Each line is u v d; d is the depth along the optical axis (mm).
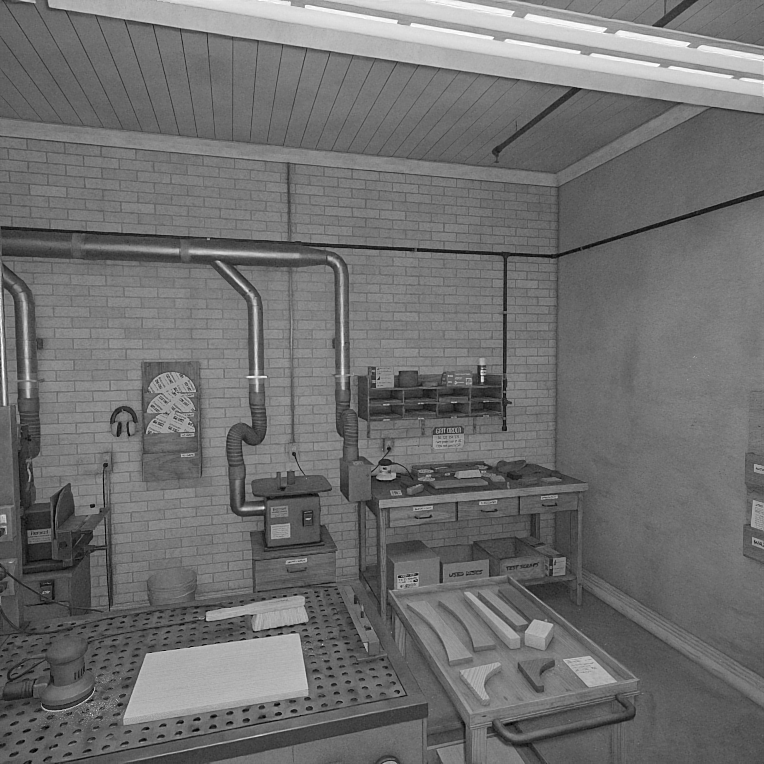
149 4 1422
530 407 4365
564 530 4350
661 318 3327
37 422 3275
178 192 3565
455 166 4028
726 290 2892
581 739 2499
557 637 1925
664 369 3312
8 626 1812
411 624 1962
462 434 4209
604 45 1588
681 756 2397
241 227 3684
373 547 4058
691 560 3150
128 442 3556
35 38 2429
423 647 1833
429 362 4107
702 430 3056
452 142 3623
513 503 3599
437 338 4116
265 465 3808
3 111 3147
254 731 1329
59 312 3410
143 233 3519
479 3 1456
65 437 3454
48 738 1316
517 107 3119
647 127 3349
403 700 1442
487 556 3844
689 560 3164
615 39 1584
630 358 3591
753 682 2770
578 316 4116
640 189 3477
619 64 1720
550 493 3673
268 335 3769
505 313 4182
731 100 1967
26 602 2853
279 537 3379
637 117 3268
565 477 3901
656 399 3379
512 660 1783
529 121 3307
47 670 1756
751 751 2429
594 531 3988
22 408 3213
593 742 2480
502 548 4120
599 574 3945
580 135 3529
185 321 3615
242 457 3525
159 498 3626
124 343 3520
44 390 3409
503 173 4155
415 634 1912
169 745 1286
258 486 3487
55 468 3447
